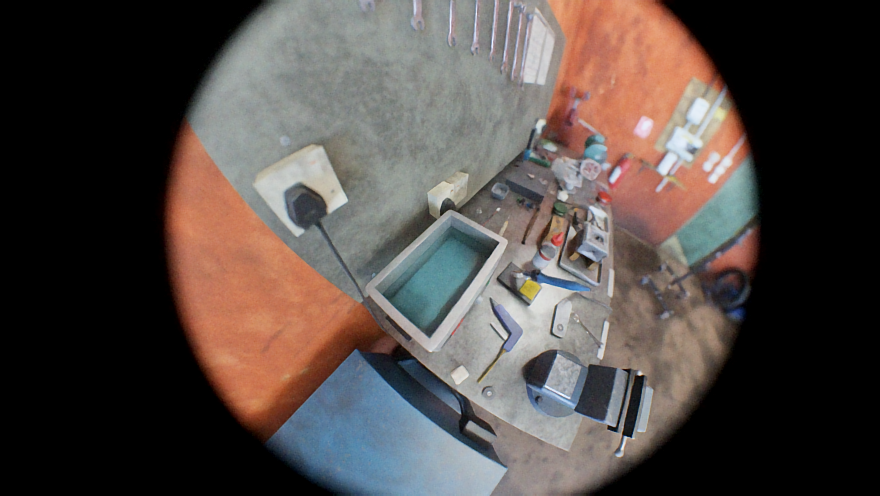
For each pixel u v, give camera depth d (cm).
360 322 50.3
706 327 90.4
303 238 21.0
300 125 14.5
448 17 20.2
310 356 34.0
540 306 45.2
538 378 27.2
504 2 25.8
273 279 21.1
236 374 14.7
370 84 18.8
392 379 35.5
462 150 48.2
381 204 32.6
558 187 87.7
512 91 55.0
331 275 28.5
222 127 7.5
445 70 27.6
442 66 26.5
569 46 108.0
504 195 74.2
